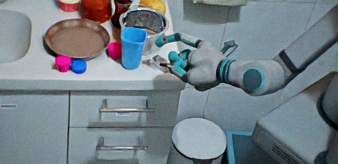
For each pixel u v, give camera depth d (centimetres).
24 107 157.4
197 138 217.7
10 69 150.8
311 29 128.9
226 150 239.0
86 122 164.4
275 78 129.6
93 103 159.7
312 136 138.1
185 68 147.3
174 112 166.2
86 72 153.6
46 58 155.7
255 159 225.9
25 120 160.8
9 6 170.7
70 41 161.5
